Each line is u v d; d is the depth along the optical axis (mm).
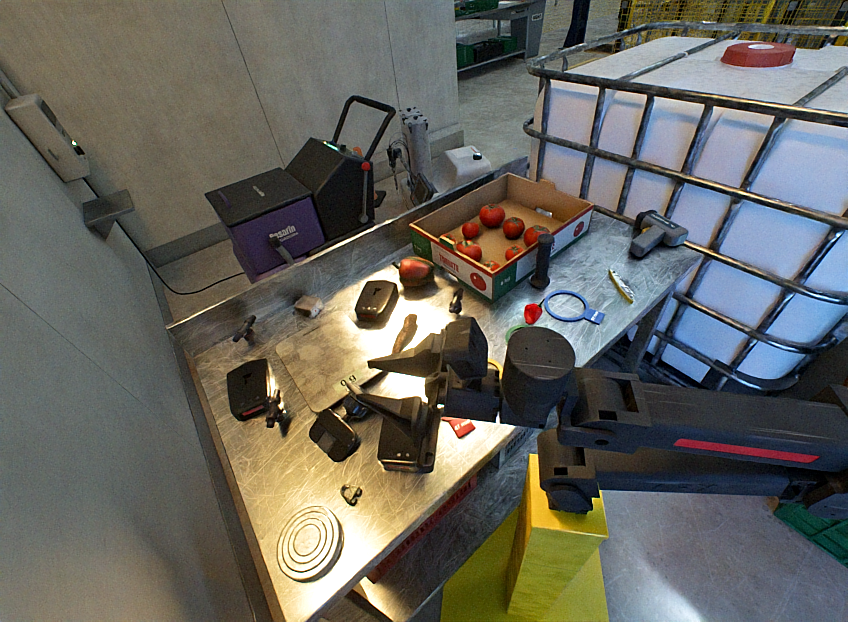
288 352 792
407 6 2916
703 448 361
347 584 502
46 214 1320
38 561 538
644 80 1224
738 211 1071
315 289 950
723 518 1257
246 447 659
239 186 1770
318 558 508
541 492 552
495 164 3483
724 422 347
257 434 675
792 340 1136
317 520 542
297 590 499
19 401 682
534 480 565
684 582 1144
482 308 861
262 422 693
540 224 1088
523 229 1024
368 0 2721
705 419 350
